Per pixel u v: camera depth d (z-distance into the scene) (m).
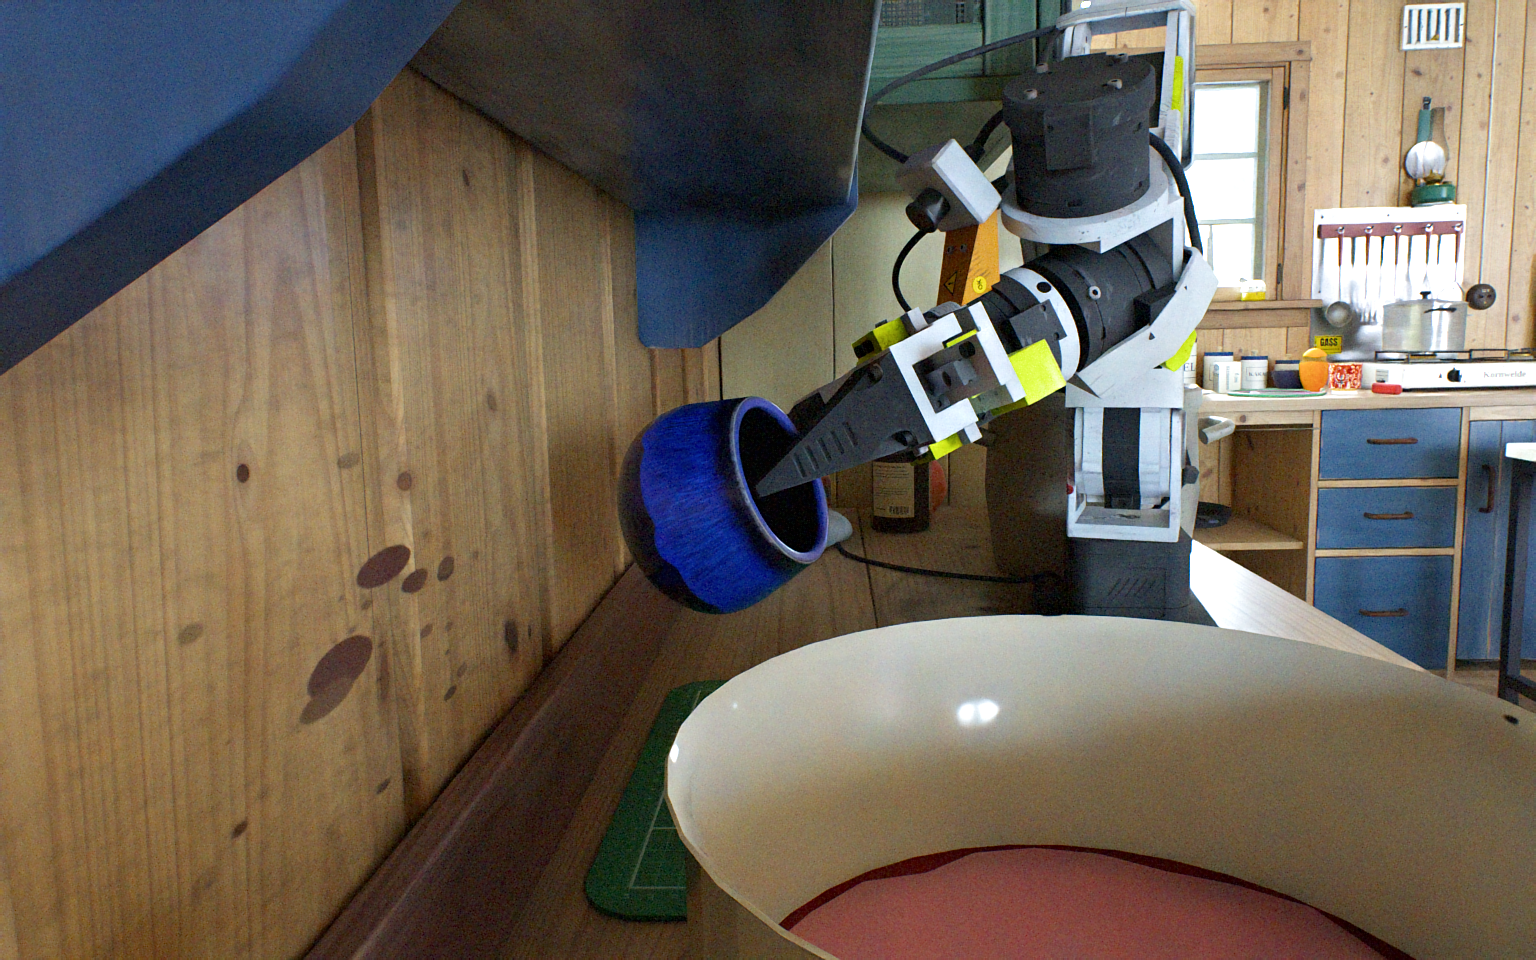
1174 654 0.328
